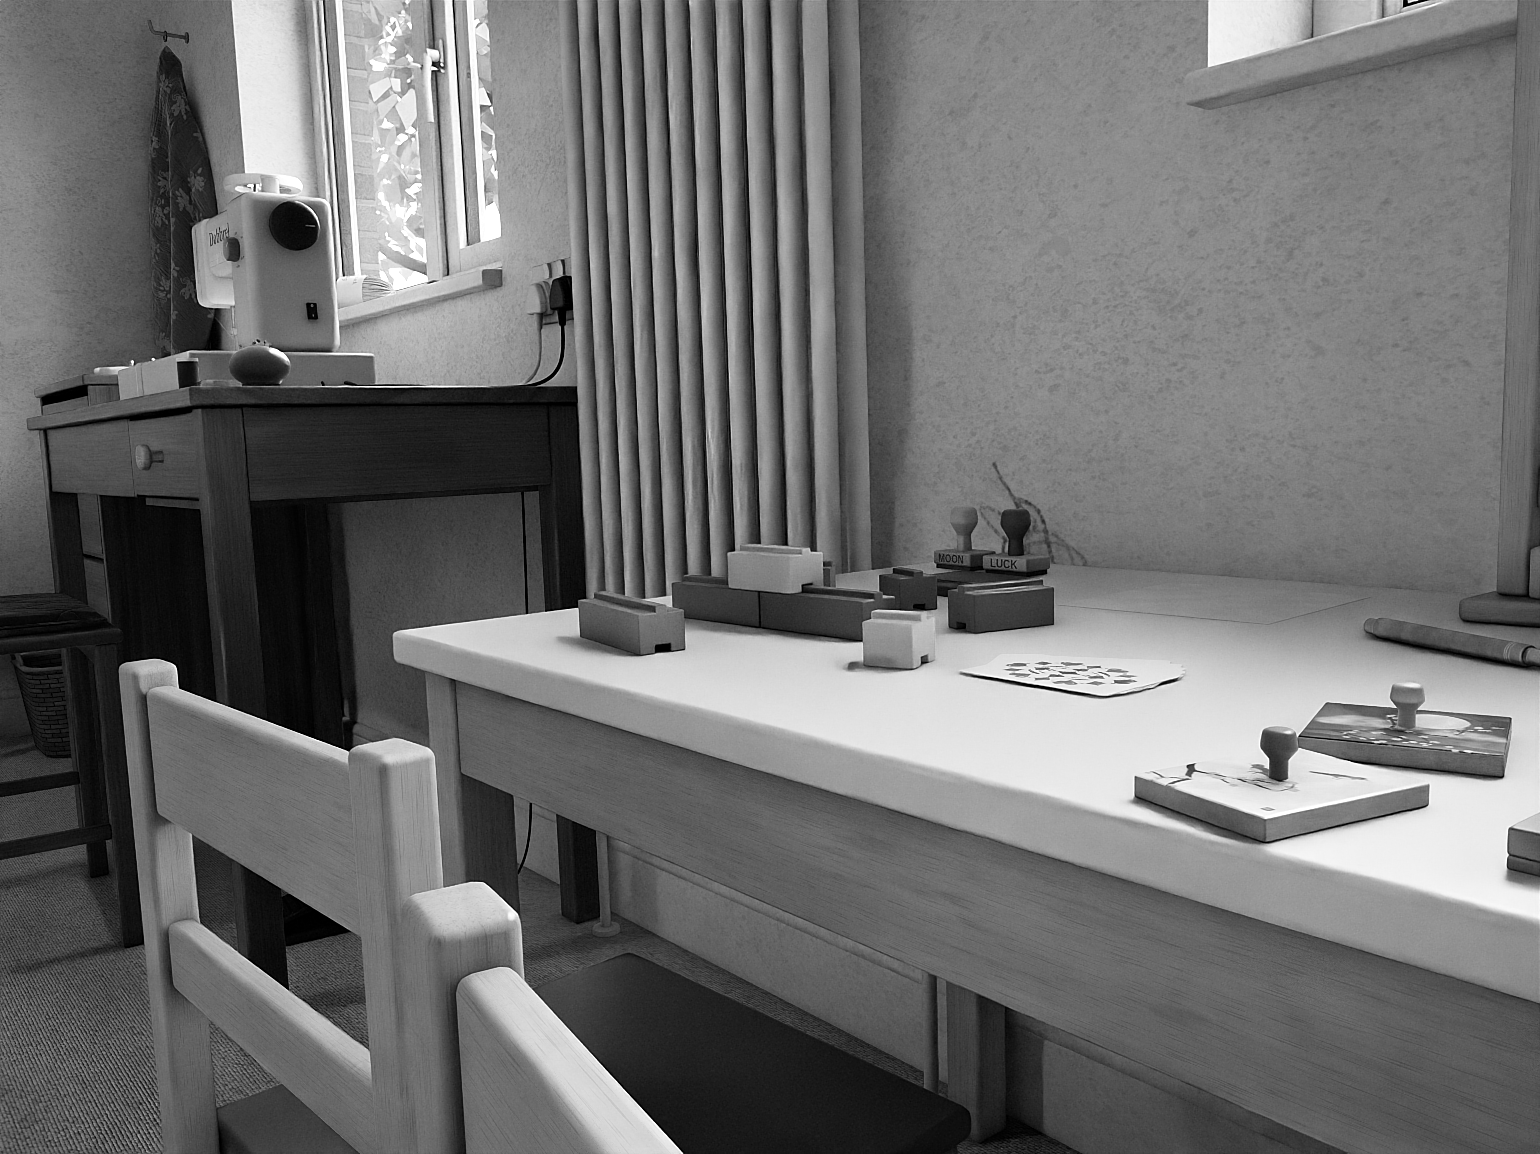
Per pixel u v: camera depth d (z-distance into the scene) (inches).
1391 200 34.66
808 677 24.73
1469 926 12.22
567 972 63.20
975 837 18.22
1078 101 42.27
